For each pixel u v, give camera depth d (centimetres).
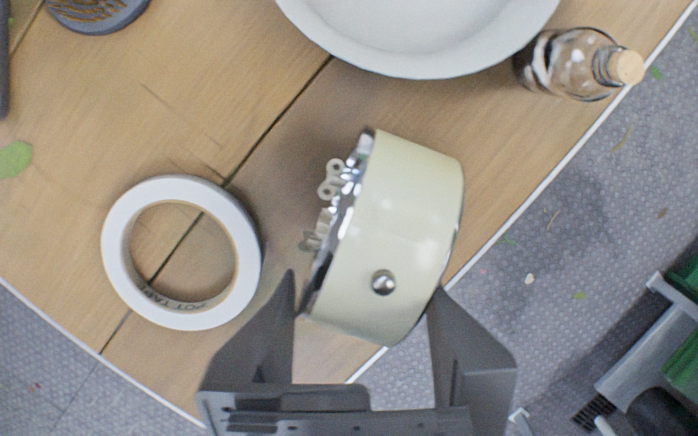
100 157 27.6
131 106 26.9
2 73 24.6
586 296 138.1
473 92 28.2
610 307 140.3
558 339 142.0
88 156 27.5
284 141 28.3
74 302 30.4
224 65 26.7
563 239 131.5
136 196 27.3
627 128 123.1
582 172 125.9
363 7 25.9
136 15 24.6
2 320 127.3
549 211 128.6
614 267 135.9
